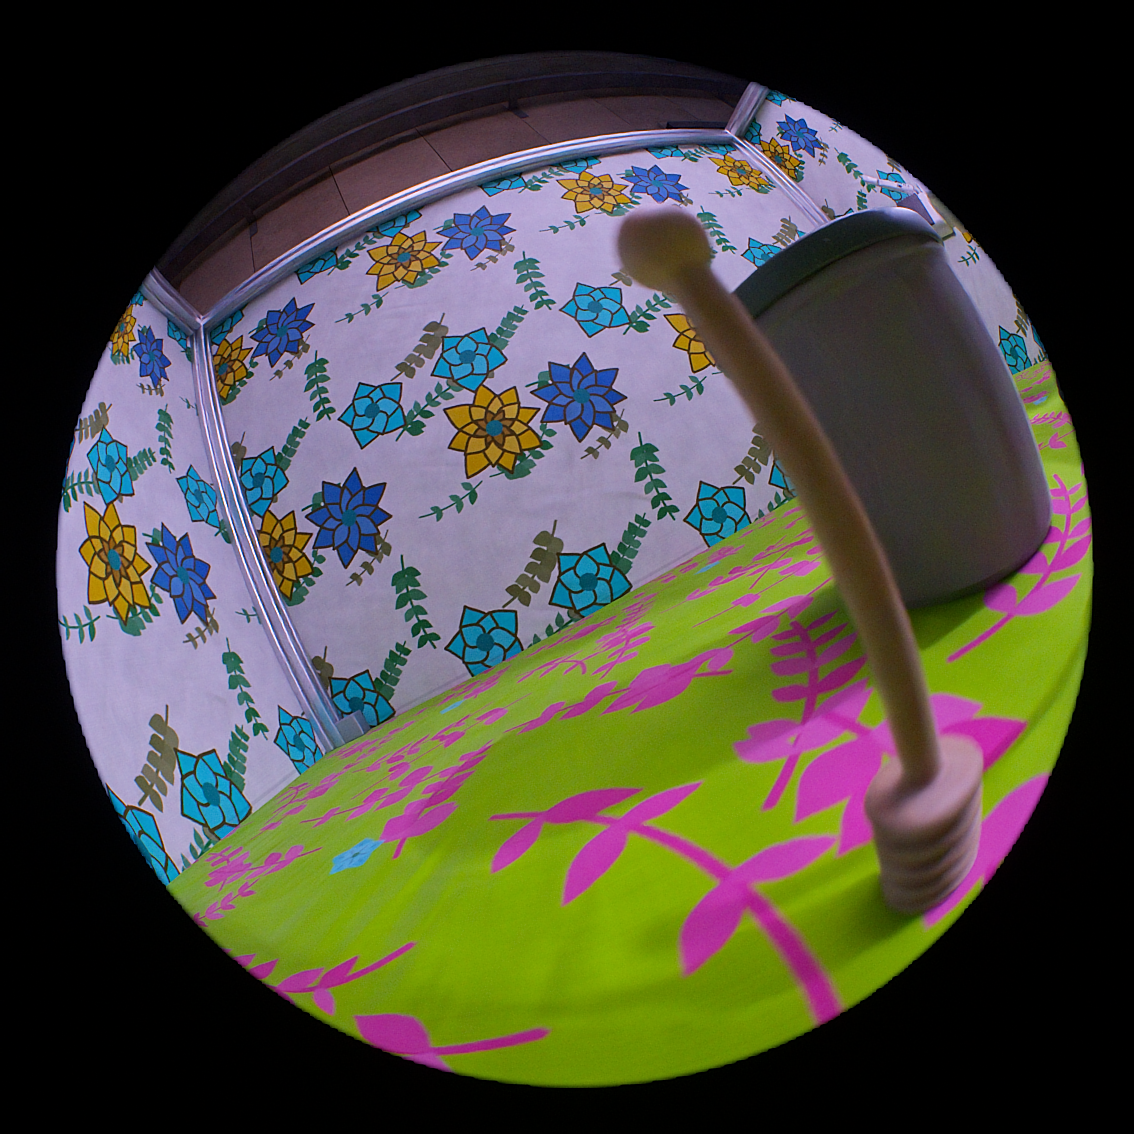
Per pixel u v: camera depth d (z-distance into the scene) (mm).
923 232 94
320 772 494
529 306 752
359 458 716
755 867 83
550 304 756
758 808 104
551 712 301
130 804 205
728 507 767
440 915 115
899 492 134
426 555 720
